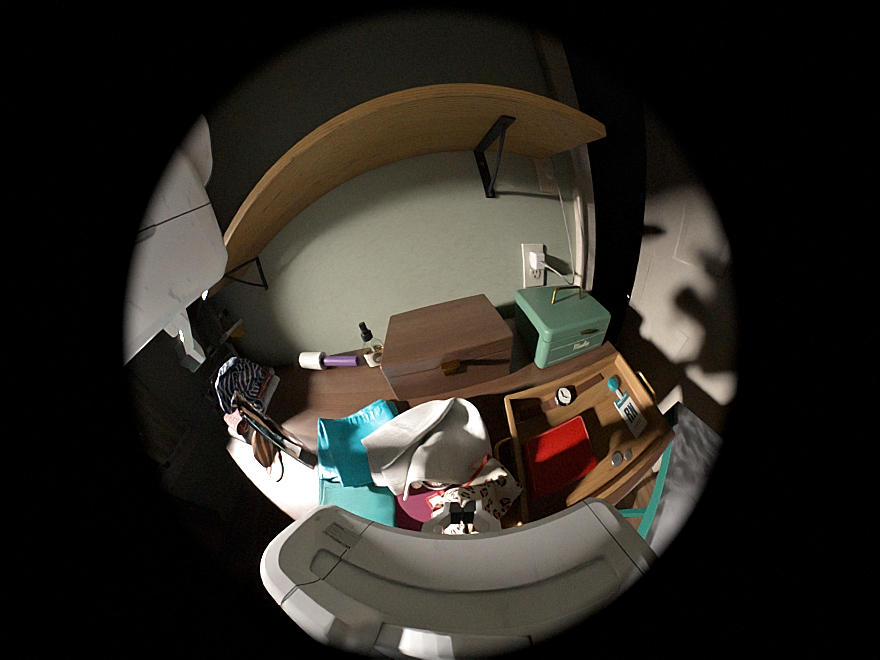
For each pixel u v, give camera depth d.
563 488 0.099
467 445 0.181
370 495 0.155
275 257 0.308
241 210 0.077
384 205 0.294
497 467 0.141
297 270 0.349
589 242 0.286
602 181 0.922
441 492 0.158
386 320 0.454
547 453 0.143
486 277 0.396
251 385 0.260
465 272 0.389
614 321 1.234
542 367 0.273
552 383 0.217
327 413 0.301
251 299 0.363
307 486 0.154
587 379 0.209
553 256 0.349
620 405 0.129
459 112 0.080
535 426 0.196
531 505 0.103
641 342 0.425
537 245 0.334
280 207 0.158
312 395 0.350
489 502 0.112
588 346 0.246
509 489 0.119
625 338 0.612
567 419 0.178
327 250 0.335
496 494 0.122
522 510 0.093
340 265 0.362
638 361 0.451
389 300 0.423
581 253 0.306
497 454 0.166
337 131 0.069
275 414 0.300
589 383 0.199
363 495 0.154
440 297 0.424
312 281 0.375
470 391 0.291
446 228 0.332
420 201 0.295
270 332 0.455
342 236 0.322
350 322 0.452
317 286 0.385
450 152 0.219
